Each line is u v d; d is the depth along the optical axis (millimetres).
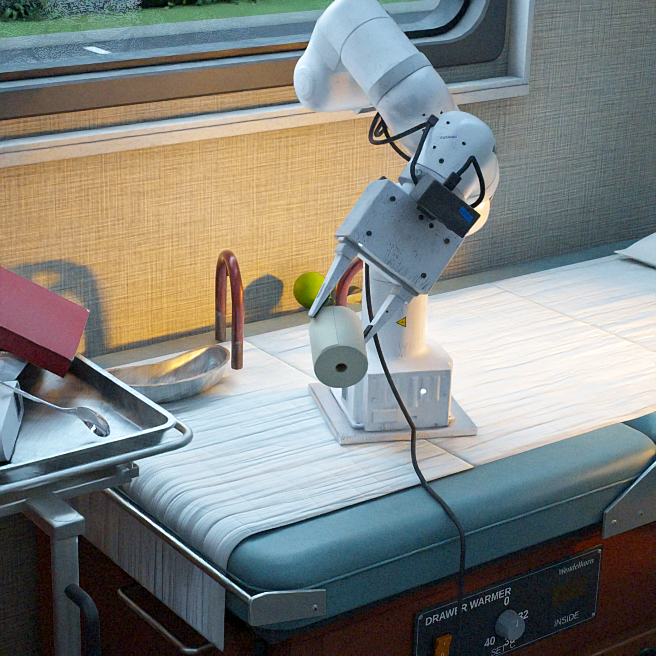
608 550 1979
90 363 1716
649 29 2704
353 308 2353
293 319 2301
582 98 2657
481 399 2028
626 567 2012
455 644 1754
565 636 1979
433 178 1679
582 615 1980
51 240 2137
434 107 1801
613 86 2693
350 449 1874
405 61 1795
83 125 2114
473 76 2499
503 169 2598
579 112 2663
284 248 2377
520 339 2237
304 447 1876
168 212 2235
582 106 2663
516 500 1792
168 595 1772
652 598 2065
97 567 1996
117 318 2237
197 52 2222
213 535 1684
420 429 1907
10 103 2032
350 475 1808
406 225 1742
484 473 1829
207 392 2027
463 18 2483
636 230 2838
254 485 1777
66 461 1512
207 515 1709
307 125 2334
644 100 2749
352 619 1734
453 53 2448
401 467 1831
